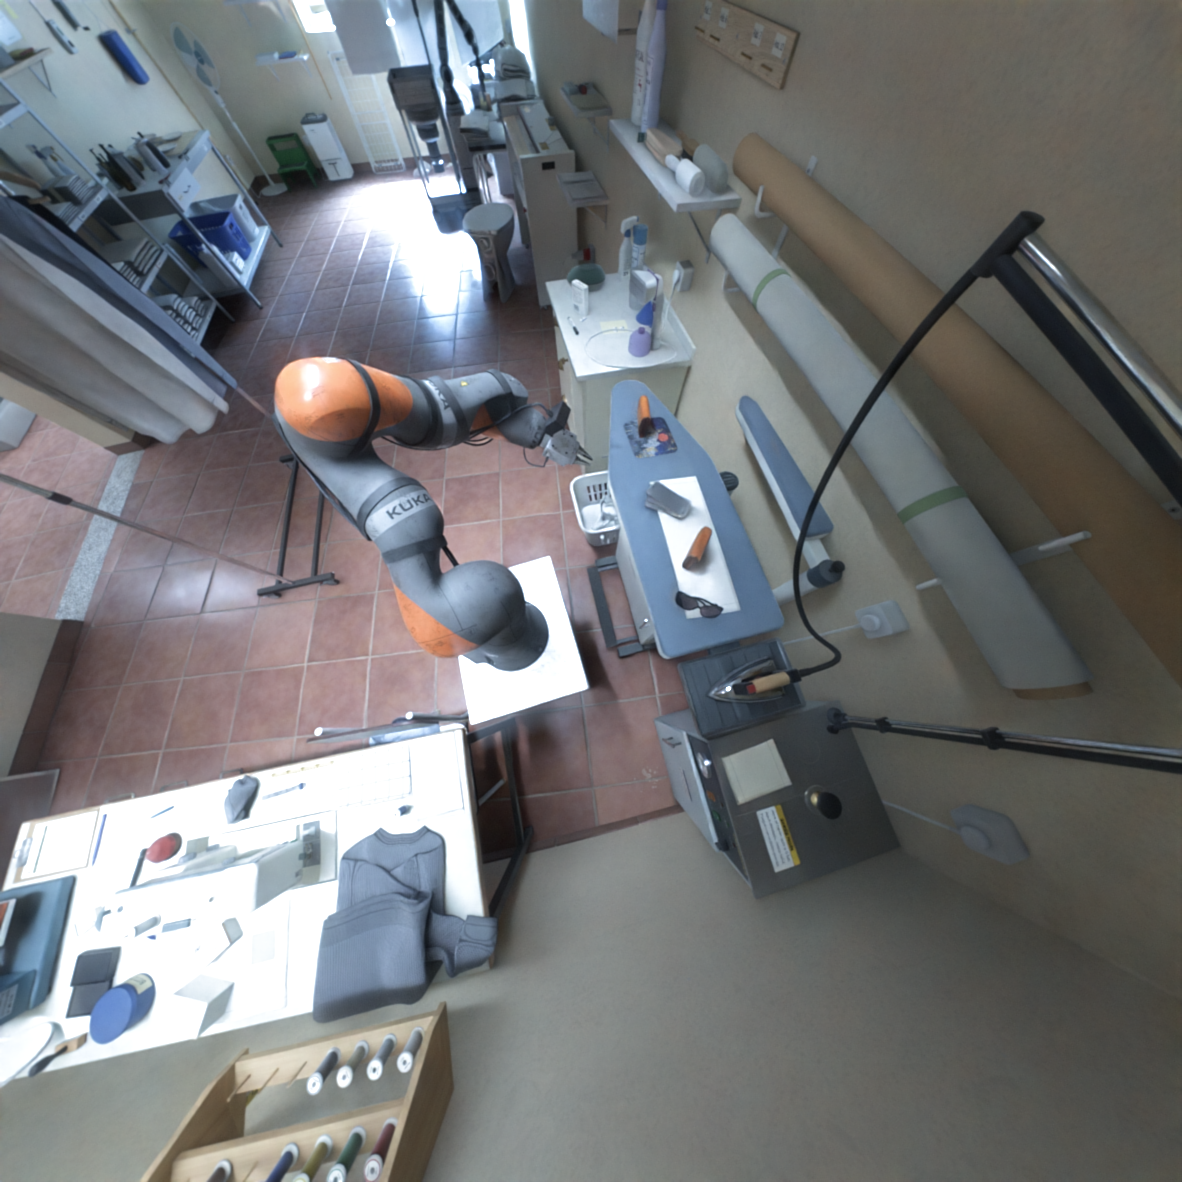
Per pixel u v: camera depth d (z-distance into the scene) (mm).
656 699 1646
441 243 3286
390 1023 517
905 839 774
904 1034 430
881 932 595
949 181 437
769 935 661
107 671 1693
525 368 2518
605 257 2039
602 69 1413
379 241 3336
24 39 1917
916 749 705
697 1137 382
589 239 2281
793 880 724
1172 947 376
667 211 1201
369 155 3886
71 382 1015
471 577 565
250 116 3491
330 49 3176
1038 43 331
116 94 2436
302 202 3771
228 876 621
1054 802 476
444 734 905
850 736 835
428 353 2608
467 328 2722
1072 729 442
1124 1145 287
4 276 781
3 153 1748
